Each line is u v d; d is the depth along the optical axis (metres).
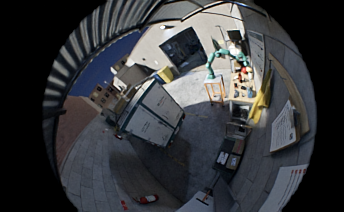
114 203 0.361
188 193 1.243
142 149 2.814
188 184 1.385
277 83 0.204
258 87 0.694
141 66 4.999
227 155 1.141
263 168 0.243
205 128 1.954
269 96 0.348
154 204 0.805
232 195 0.366
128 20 0.178
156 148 2.467
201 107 2.368
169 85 4.434
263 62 0.332
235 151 1.031
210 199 0.832
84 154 0.665
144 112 1.150
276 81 0.211
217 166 1.210
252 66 0.841
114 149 1.929
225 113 1.839
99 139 1.655
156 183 1.604
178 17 0.552
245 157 0.812
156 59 3.897
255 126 0.762
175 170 1.744
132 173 1.466
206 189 1.127
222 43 1.706
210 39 1.787
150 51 3.370
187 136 2.115
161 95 1.330
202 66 3.764
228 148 1.277
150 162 2.275
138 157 2.638
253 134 0.779
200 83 3.014
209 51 2.317
